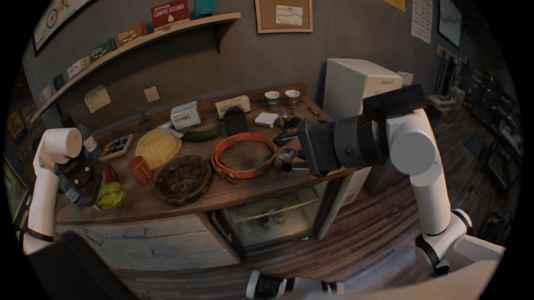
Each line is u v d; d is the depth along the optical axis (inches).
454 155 61.77
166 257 29.42
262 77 34.30
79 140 8.71
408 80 42.88
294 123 28.50
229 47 28.55
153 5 18.41
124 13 16.81
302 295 2.46
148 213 17.40
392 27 29.68
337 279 35.71
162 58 26.00
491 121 72.11
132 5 16.49
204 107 34.89
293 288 18.12
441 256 5.69
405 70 40.03
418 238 8.54
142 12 18.44
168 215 18.12
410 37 31.82
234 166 22.76
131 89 27.40
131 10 17.11
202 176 20.75
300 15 26.32
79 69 15.45
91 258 2.05
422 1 21.85
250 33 27.63
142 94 29.02
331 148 10.71
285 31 28.09
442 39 31.65
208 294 34.82
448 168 56.08
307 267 39.94
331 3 25.28
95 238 20.08
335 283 31.03
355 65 27.29
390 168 44.40
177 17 18.37
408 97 6.27
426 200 7.14
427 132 5.26
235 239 32.95
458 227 5.69
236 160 23.62
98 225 17.63
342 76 29.16
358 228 46.50
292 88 37.08
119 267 33.33
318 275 37.65
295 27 27.98
